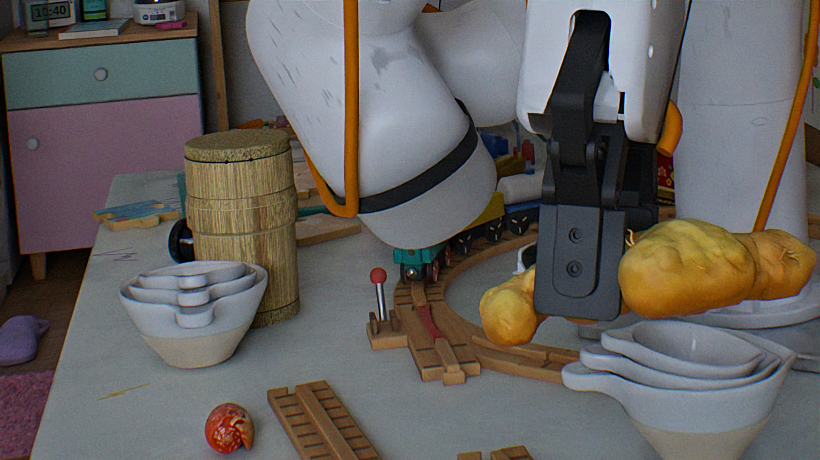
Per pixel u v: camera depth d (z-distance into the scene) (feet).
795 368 3.197
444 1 12.885
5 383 8.993
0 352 9.345
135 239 4.704
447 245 4.048
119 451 3.002
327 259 4.325
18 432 8.194
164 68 11.195
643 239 1.736
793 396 3.058
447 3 12.890
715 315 3.393
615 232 1.767
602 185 1.747
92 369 3.505
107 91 11.144
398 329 3.559
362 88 2.536
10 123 11.053
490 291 1.896
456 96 3.202
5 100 11.423
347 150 2.486
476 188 2.865
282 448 2.963
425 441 2.951
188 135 11.269
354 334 3.635
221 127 11.612
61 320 10.251
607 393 2.746
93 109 11.139
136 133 11.206
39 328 9.955
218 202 3.686
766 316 3.365
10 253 11.059
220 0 12.417
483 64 3.173
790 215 3.423
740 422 2.663
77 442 3.063
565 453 2.849
